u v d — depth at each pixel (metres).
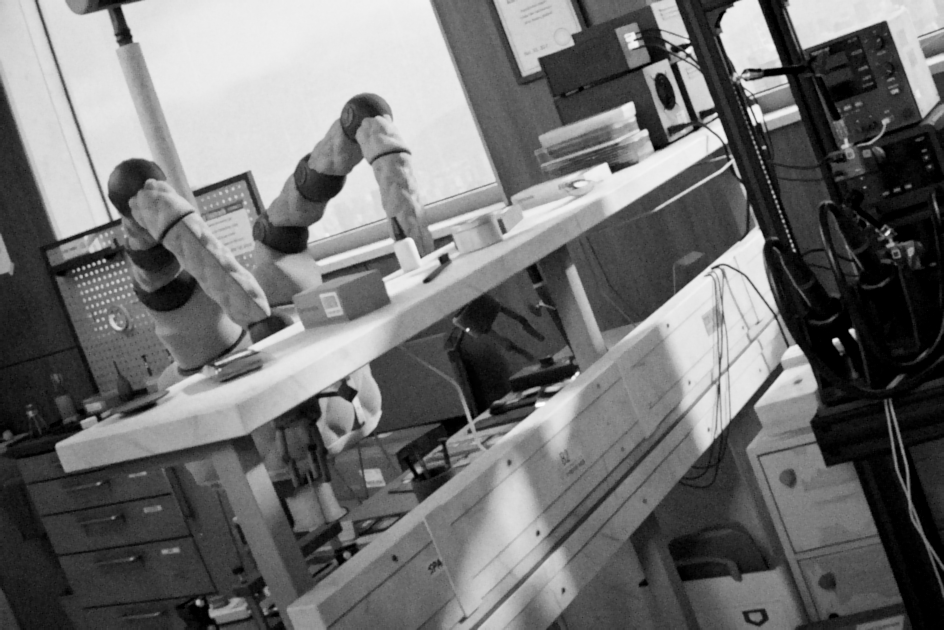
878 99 2.646
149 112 2.844
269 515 1.529
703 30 2.344
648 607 2.574
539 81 3.864
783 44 2.736
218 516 3.796
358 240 4.361
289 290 2.880
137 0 2.872
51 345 4.657
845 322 2.156
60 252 4.514
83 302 4.500
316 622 1.472
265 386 1.533
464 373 3.898
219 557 3.815
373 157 2.721
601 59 2.970
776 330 2.892
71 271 4.500
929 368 2.085
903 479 2.102
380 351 1.734
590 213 2.351
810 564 2.434
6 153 4.634
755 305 2.846
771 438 2.464
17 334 4.717
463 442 2.733
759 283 2.909
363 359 1.699
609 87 2.990
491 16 3.896
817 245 3.628
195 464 2.717
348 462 3.744
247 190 4.192
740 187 3.135
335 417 2.730
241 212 4.207
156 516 3.887
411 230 2.648
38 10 4.862
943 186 2.605
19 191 4.629
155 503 3.881
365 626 1.526
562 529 1.962
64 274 4.467
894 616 2.256
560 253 2.331
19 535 4.485
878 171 2.649
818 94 2.687
